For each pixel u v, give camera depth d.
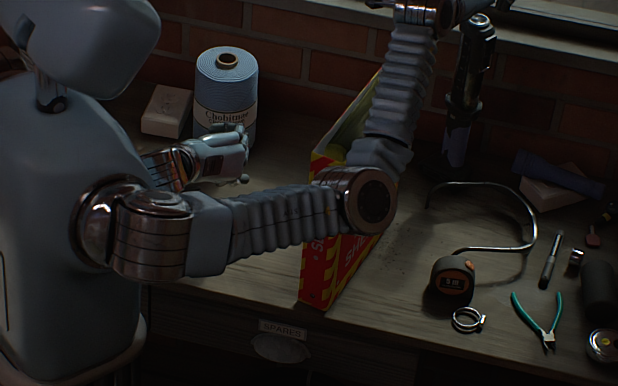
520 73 2.423
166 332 2.337
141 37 1.580
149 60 2.607
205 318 2.291
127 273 1.613
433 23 1.870
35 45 1.573
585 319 2.227
